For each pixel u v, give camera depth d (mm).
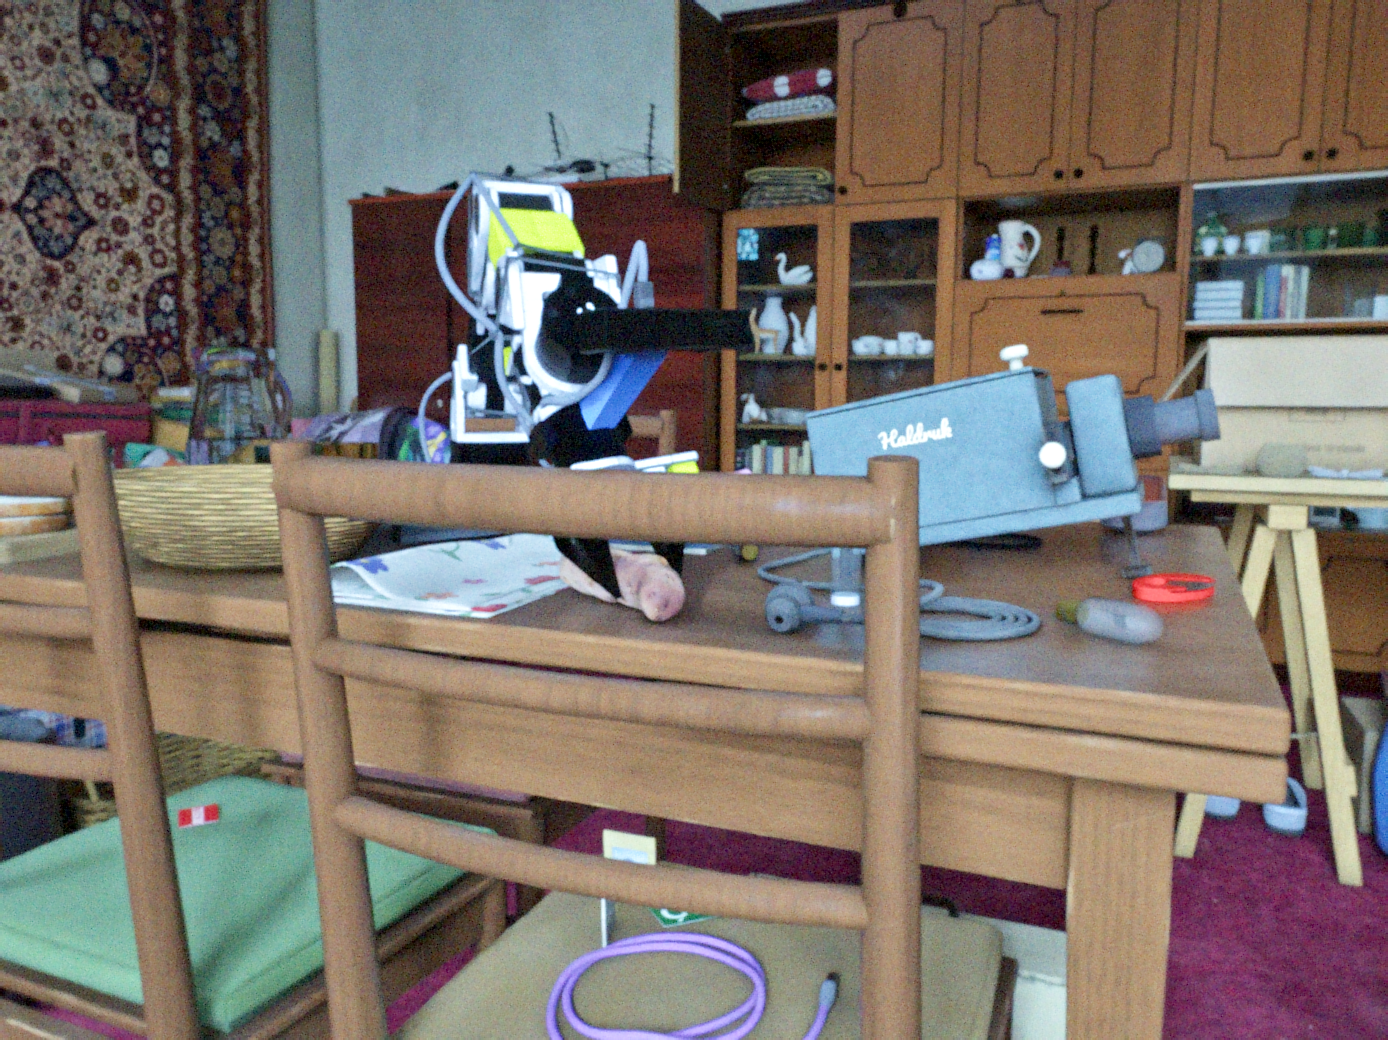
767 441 4133
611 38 4575
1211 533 1202
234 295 4766
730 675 649
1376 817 2143
